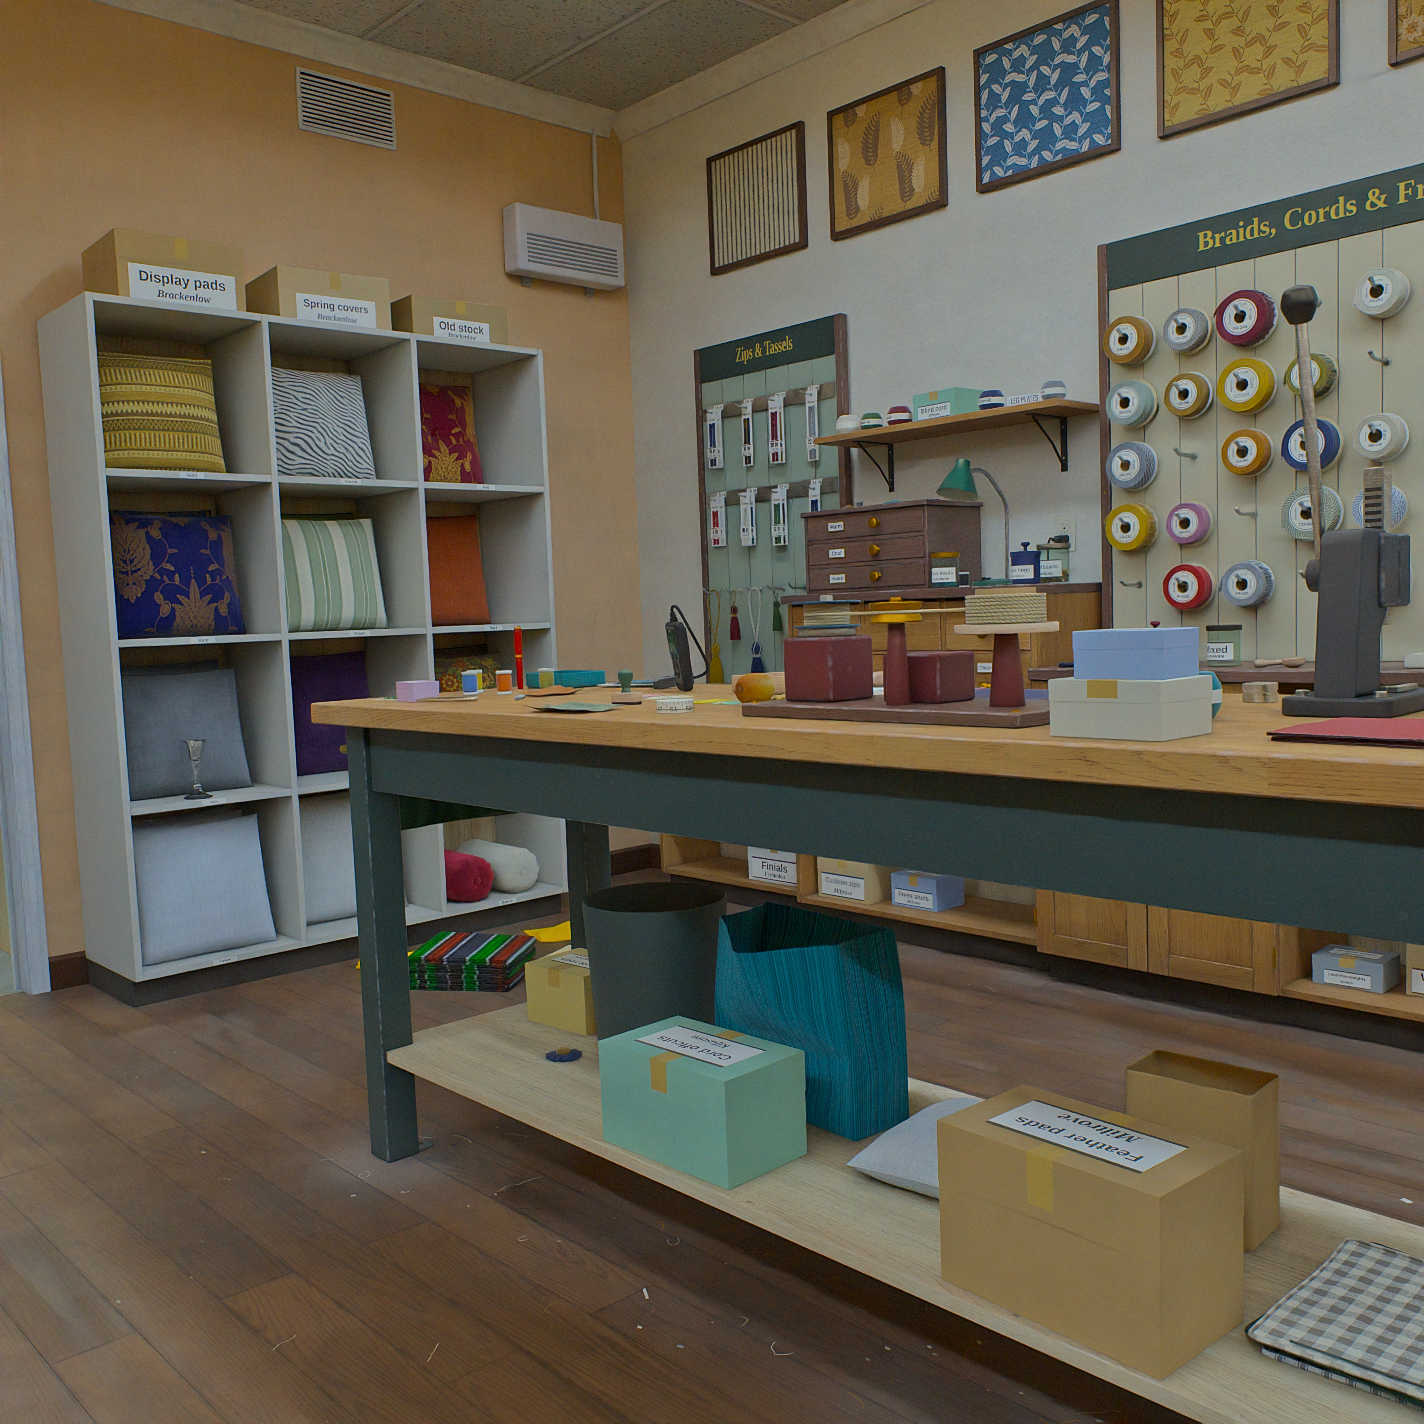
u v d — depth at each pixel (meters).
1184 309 3.527
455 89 4.770
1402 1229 1.715
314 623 4.181
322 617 4.188
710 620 5.034
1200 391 3.520
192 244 3.816
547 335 5.100
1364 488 1.572
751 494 4.845
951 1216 1.612
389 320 4.231
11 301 3.834
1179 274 3.589
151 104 4.080
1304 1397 1.366
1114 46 3.716
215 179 4.220
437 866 4.368
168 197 4.123
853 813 1.648
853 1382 1.807
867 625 4.092
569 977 2.648
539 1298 2.062
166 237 3.768
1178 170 3.635
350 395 4.260
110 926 3.828
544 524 4.604
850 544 4.207
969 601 1.598
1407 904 1.177
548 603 4.625
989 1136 1.561
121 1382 1.874
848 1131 2.068
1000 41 3.981
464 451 4.667
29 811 3.903
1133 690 1.340
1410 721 1.318
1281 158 3.431
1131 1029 3.232
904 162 4.281
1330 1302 1.504
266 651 4.051
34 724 3.914
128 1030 3.537
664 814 1.914
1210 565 3.594
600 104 5.123
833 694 1.787
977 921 3.972
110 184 4.007
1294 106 3.397
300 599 4.142
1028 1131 1.570
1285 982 3.208
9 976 4.149
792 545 4.747
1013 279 4.043
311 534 4.194
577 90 4.978
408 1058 2.538
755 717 1.817
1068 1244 1.481
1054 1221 1.493
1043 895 3.634
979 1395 1.766
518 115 4.978
